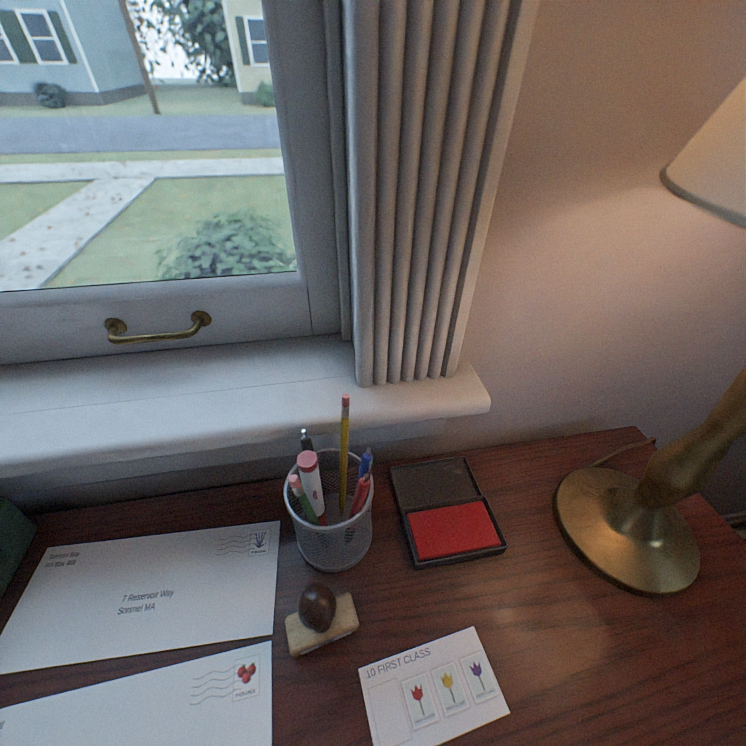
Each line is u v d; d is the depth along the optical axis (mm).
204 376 388
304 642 302
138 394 367
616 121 268
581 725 278
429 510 395
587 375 466
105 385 376
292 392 371
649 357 464
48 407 352
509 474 446
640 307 402
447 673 299
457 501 403
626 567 348
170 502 413
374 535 387
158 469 412
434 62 211
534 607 338
